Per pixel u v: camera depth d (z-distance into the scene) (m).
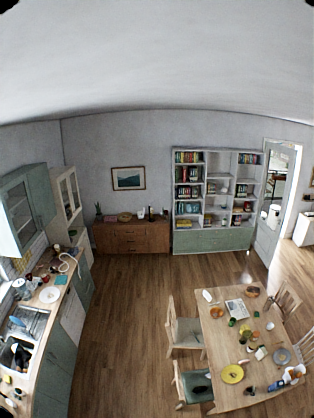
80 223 3.383
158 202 3.809
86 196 3.700
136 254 4.046
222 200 3.798
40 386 0.967
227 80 0.685
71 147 3.273
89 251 3.559
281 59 0.314
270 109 1.716
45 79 0.471
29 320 1.524
